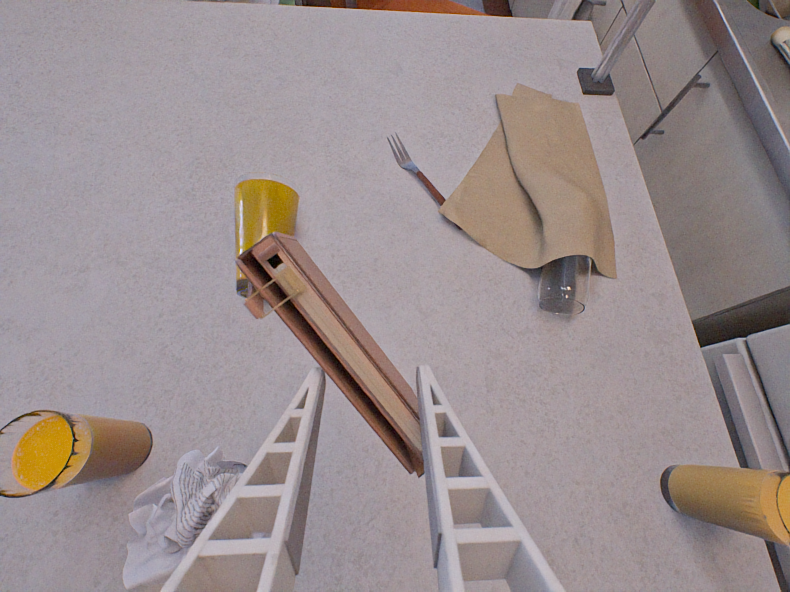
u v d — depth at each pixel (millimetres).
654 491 463
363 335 171
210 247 535
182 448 440
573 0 1179
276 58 679
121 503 416
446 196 598
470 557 95
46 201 542
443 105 669
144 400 456
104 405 450
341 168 602
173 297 505
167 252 528
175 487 380
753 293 679
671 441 486
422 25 742
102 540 402
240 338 492
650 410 499
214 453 422
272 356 487
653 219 613
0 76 617
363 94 664
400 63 699
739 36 697
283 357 487
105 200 550
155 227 540
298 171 594
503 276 554
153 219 544
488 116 668
